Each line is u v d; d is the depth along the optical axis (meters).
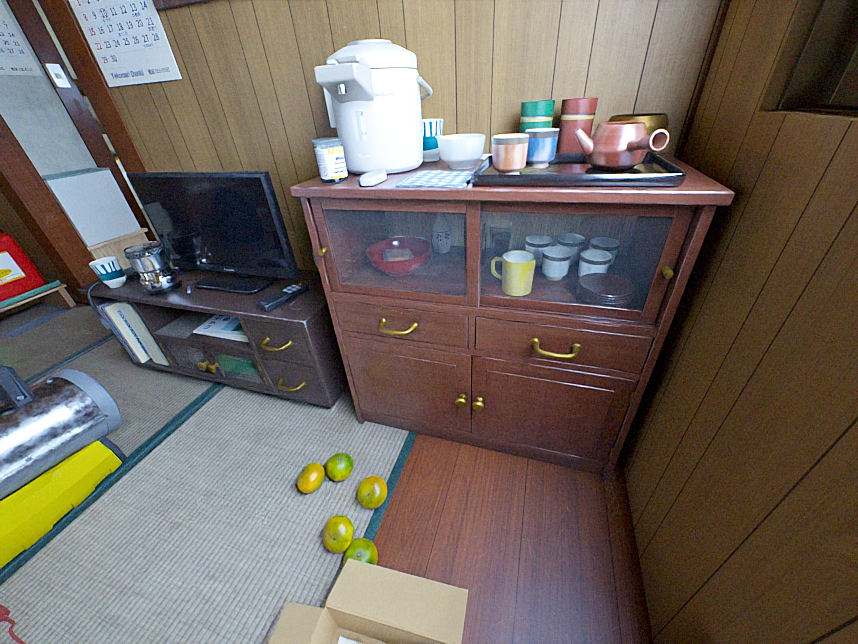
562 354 0.732
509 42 0.821
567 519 0.879
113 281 1.237
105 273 1.214
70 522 0.947
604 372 0.771
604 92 0.817
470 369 0.891
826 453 0.351
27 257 1.894
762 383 0.457
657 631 0.665
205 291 1.187
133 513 0.959
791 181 0.448
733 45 0.645
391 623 0.628
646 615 0.711
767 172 0.500
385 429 1.155
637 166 0.697
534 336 0.776
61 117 2.140
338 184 0.739
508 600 0.746
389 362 0.966
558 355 0.732
